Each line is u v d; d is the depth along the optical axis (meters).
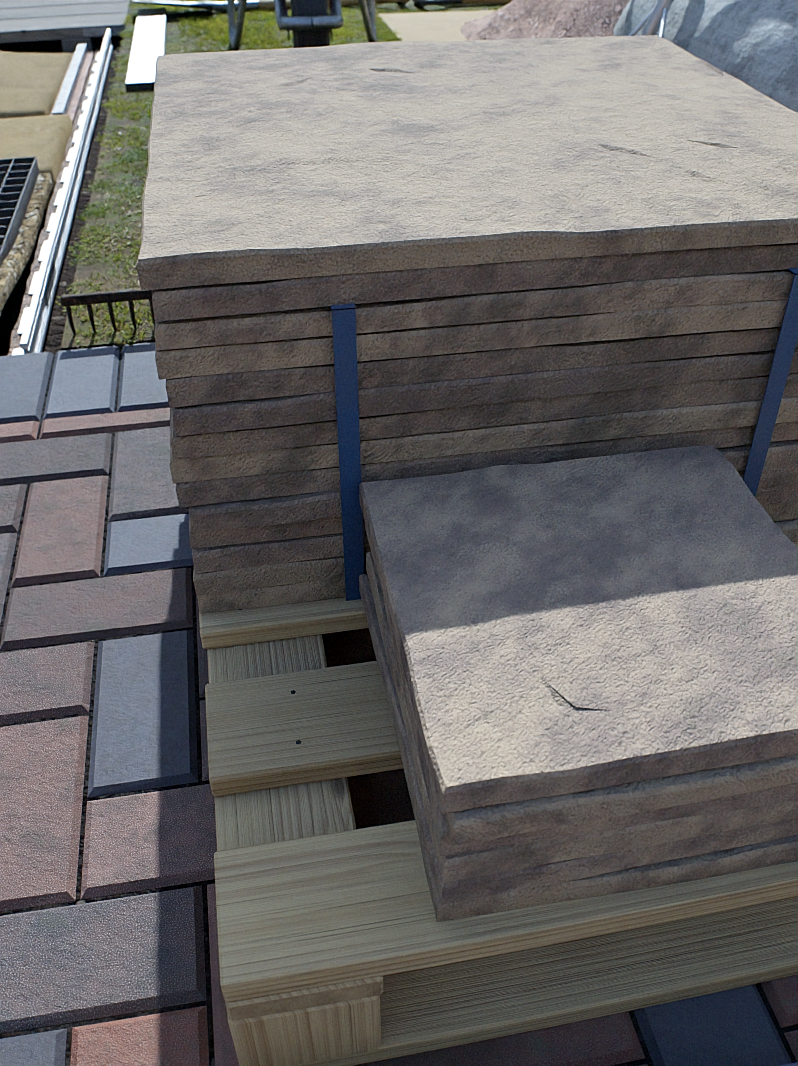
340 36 3.170
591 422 0.759
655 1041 0.673
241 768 0.683
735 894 0.607
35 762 0.864
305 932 0.586
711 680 0.570
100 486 1.196
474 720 0.549
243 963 0.570
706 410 0.772
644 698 0.559
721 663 0.581
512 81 0.977
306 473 0.741
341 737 0.705
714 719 0.548
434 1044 0.661
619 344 0.723
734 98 0.928
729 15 1.772
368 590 0.767
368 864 0.623
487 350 0.708
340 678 0.751
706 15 1.840
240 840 0.662
